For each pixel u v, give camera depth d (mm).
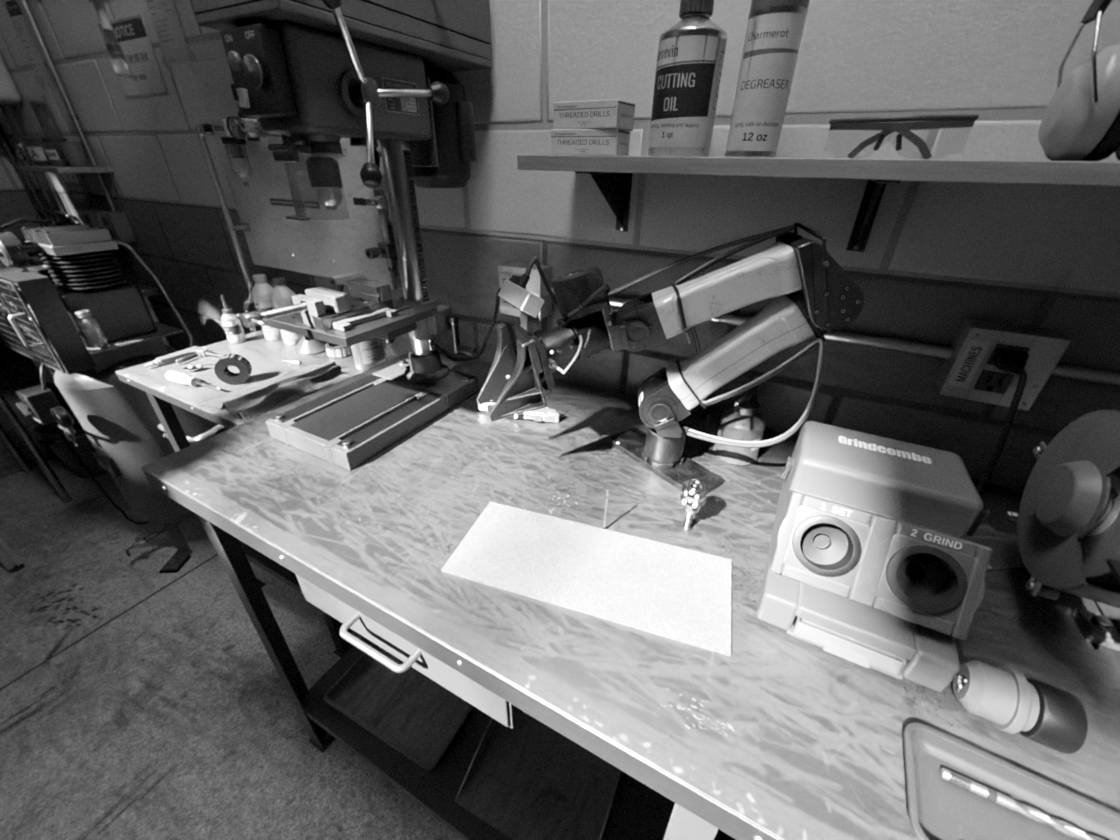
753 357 640
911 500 477
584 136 684
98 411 1400
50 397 1385
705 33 567
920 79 586
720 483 713
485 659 463
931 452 534
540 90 813
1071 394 649
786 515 485
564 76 784
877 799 365
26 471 2177
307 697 1124
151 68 1280
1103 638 482
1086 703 434
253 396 1041
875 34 588
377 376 970
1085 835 339
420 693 1133
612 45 731
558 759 1014
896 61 590
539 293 935
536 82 810
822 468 508
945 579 446
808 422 596
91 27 1332
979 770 380
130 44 1279
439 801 946
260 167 1203
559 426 872
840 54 612
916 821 339
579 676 449
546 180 881
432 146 790
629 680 446
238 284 1554
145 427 1472
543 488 706
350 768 1148
